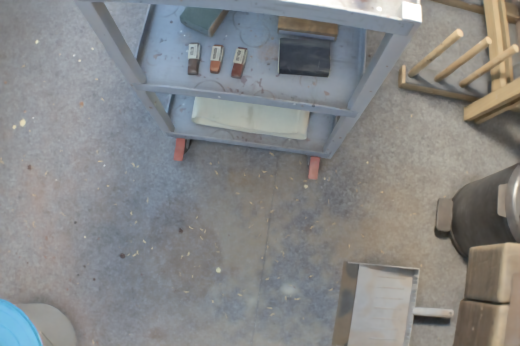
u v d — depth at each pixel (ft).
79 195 4.206
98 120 4.362
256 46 2.894
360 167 4.238
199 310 3.976
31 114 4.390
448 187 4.187
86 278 4.038
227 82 2.843
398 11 1.676
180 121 3.947
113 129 4.340
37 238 4.117
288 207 4.167
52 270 4.052
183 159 4.270
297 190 4.199
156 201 4.189
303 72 2.796
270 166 4.248
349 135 4.304
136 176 4.240
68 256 4.081
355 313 3.940
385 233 4.105
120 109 4.383
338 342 3.888
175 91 2.801
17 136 4.342
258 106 3.923
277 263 4.061
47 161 4.281
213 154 4.277
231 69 2.861
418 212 4.141
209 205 4.178
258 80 2.844
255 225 4.136
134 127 4.342
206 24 2.788
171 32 2.925
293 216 4.149
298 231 4.120
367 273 4.016
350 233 4.110
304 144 3.893
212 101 3.903
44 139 4.330
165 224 4.144
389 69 2.065
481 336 1.272
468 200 3.712
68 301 3.989
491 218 3.208
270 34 2.912
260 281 4.029
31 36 4.592
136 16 4.606
